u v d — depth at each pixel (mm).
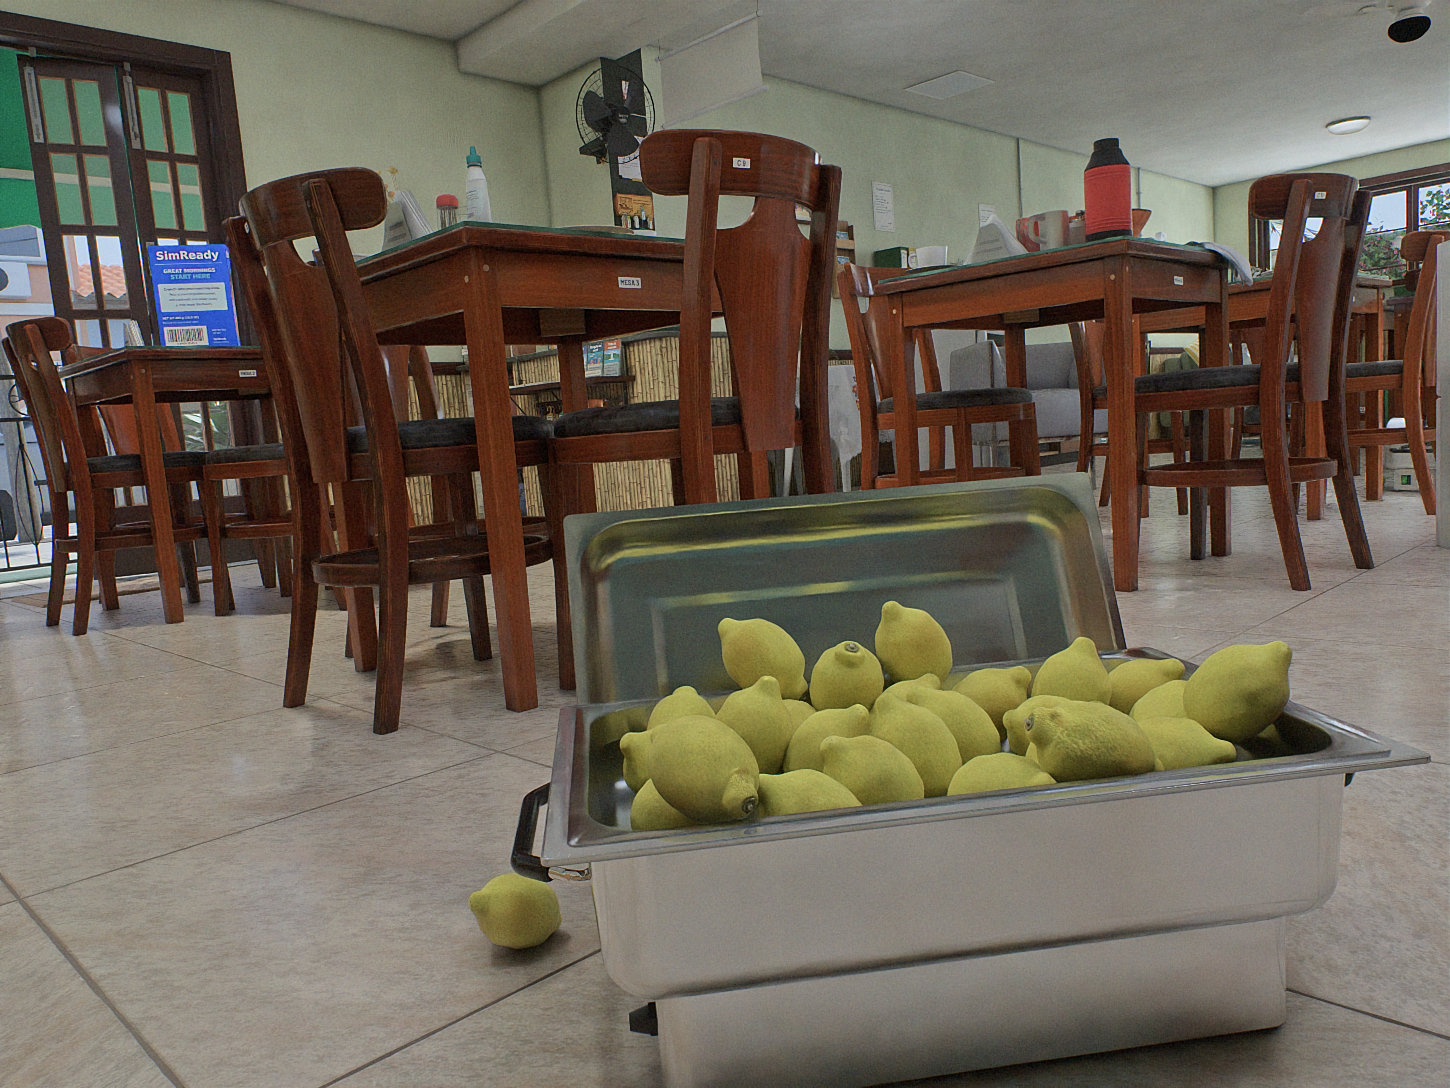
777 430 1744
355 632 2195
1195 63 6554
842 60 6005
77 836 1330
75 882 1180
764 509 1043
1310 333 2341
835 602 1085
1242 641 1886
